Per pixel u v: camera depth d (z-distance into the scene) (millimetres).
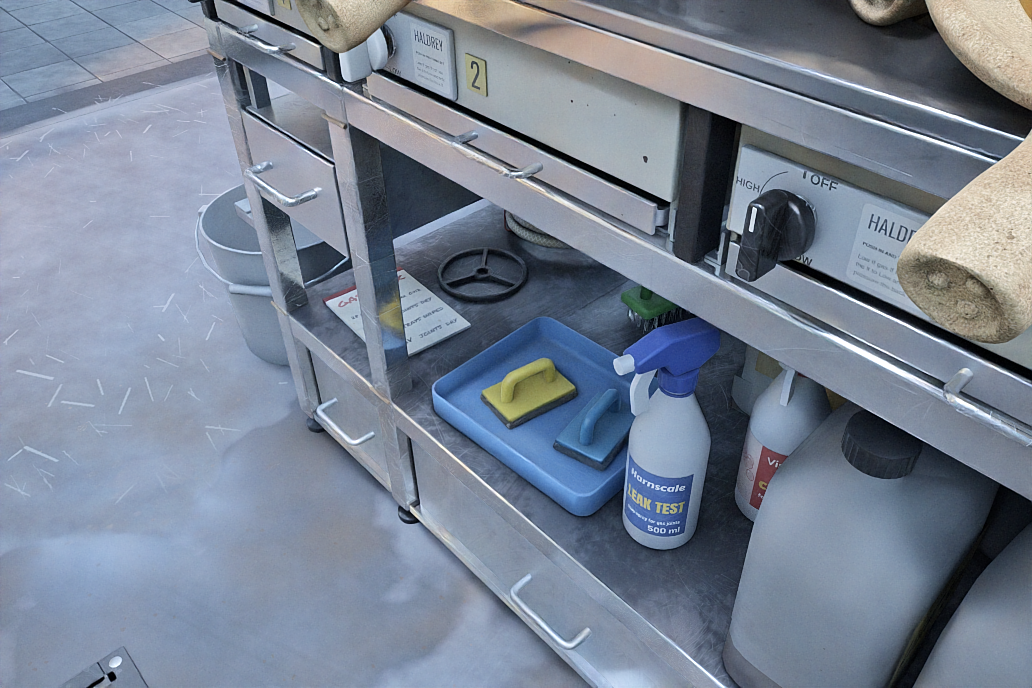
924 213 390
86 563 1071
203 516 1127
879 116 363
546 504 845
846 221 420
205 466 1197
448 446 910
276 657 965
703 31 420
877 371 438
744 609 632
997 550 768
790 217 419
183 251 1640
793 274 458
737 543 804
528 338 1033
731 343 1039
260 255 1211
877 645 555
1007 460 404
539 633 937
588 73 516
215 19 877
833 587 548
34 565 1070
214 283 1553
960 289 273
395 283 886
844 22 427
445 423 938
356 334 1065
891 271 413
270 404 1296
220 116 2130
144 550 1085
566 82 534
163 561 1071
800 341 468
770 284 473
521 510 840
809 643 590
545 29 493
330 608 1014
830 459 553
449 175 663
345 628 992
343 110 747
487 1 520
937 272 274
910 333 419
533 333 1036
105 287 1549
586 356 1010
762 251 420
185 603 1023
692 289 515
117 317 1476
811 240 423
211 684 941
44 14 2789
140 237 1683
